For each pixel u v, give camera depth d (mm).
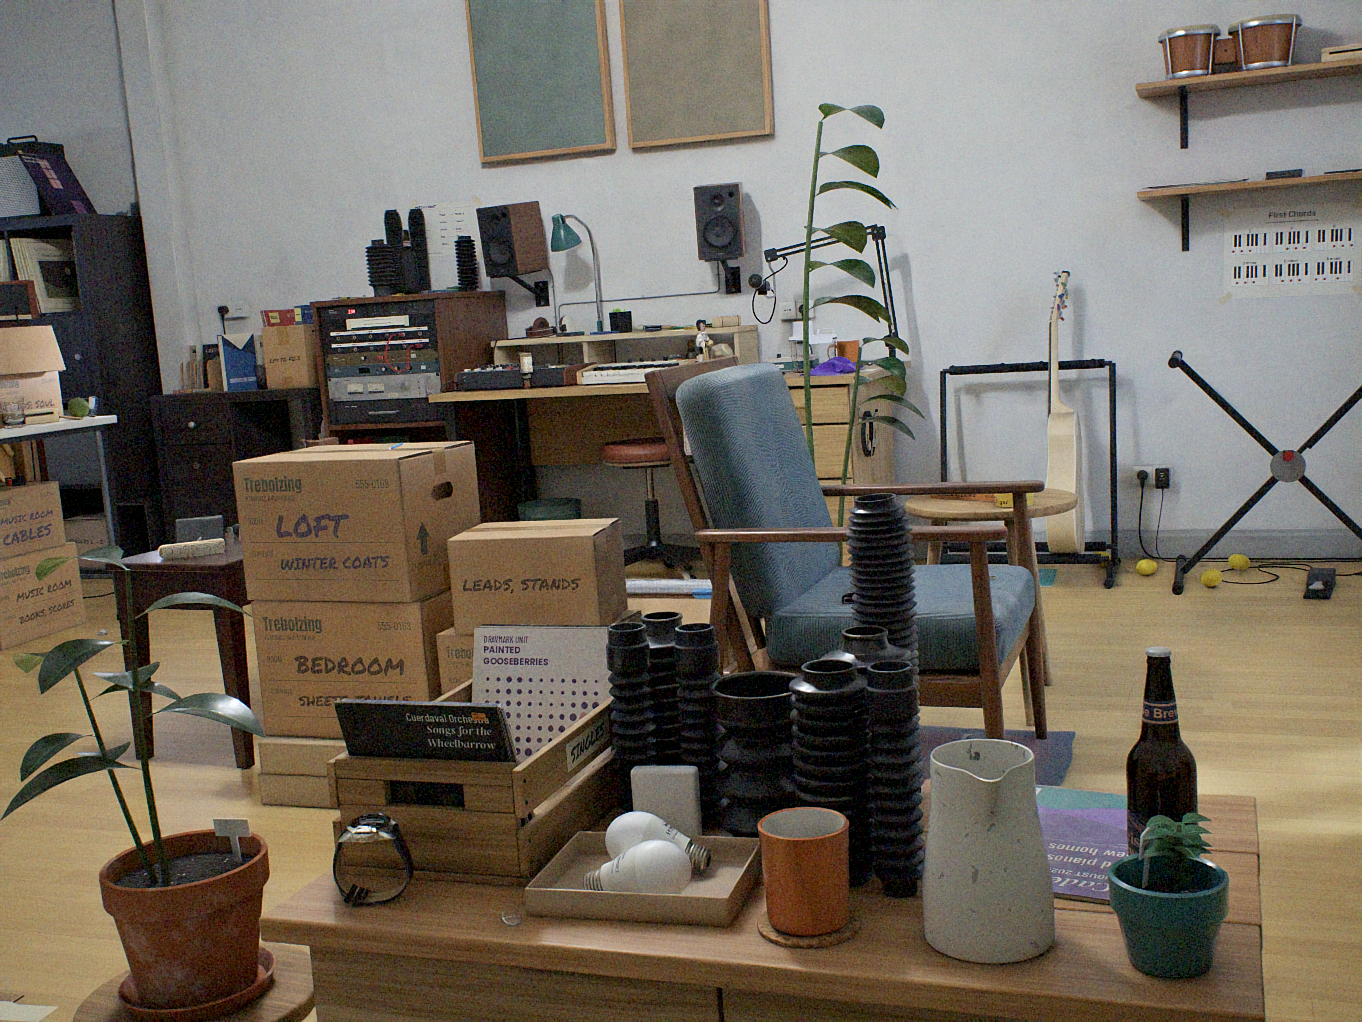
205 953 1574
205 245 6336
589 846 1531
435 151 5899
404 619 3023
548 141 5660
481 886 1477
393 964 1440
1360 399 4898
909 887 1380
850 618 2760
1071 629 4233
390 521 2984
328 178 6082
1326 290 4880
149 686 1606
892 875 1375
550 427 5808
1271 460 4639
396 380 5487
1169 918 1170
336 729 3119
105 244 6161
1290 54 4631
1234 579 4755
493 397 5158
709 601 3654
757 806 1502
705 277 5599
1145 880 1239
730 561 2824
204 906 1554
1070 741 3190
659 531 5369
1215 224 4963
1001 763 1301
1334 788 2837
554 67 5601
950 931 1245
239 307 6288
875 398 3492
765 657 2946
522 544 2924
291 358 5829
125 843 2986
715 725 1584
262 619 3135
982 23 5115
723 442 2793
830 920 1298
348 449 3228
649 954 1299
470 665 2994
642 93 5501
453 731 1470
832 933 1303
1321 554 5000
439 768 1478
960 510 3327
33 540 5103
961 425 5357
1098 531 5243
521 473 5996
